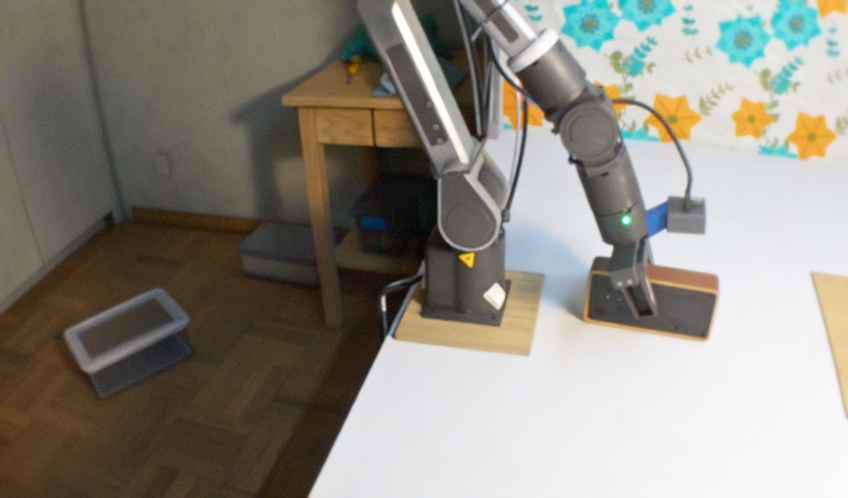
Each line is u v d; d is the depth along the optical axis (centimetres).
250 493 158.3
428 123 65.1
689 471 55.0
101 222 287.0
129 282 246.2
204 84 244.8
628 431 60.1
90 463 165.0
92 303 234.3
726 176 108.1
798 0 99.8
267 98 240.4
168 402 187.6
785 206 98.0
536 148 120.0
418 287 80.6
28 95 222.9
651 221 66.1
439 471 57.6
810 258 84.2
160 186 277.2
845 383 61.5
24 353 207.7
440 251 72.2
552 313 77.0
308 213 261.4
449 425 62.5
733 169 110.6
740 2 103.6
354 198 251.8
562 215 97.5
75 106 250.6
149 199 282.9
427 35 191.9
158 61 245.2
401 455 59.4
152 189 279.4
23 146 224.9
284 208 263.5
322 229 198.0
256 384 194.4
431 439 61.0
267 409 185.1
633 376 66.8
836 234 89.7
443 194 66.6
